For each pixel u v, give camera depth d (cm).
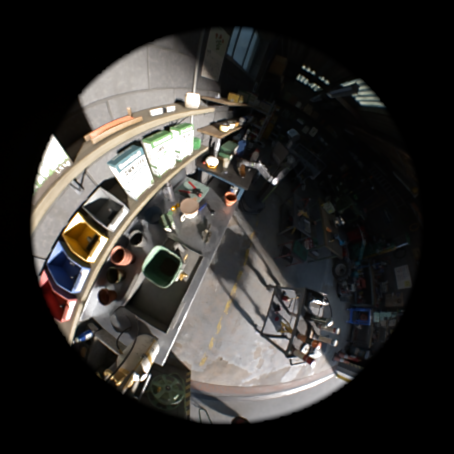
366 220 264.3
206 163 112.2
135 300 46.8
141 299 48.5
